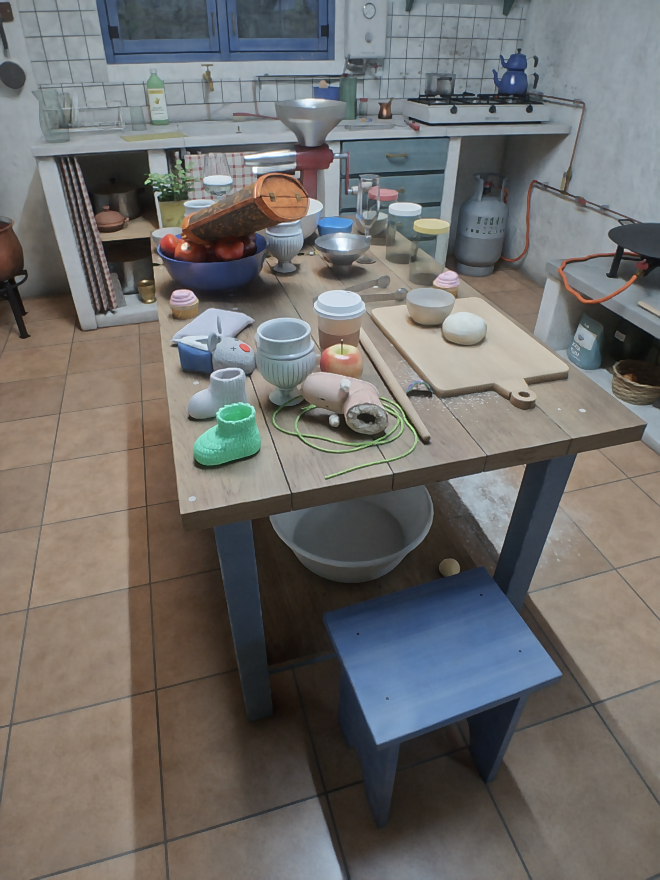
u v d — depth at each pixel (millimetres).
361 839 1060
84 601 1506
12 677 1324
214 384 869
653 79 2373
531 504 1078
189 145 2451
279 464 797
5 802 1102
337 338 967
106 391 2376
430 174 2857
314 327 1158
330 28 2859
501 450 826
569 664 1362
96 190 2773
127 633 1428
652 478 1932
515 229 3538
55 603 1499
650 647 1397
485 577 1058
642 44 2390
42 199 2940
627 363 2308
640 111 2471
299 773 1159
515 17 3053
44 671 1338
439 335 1094
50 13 2489
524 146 3304
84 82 2684
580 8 2686
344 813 1097
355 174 2763
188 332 1075
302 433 858
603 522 1758
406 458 810
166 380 984
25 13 2462
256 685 1158
